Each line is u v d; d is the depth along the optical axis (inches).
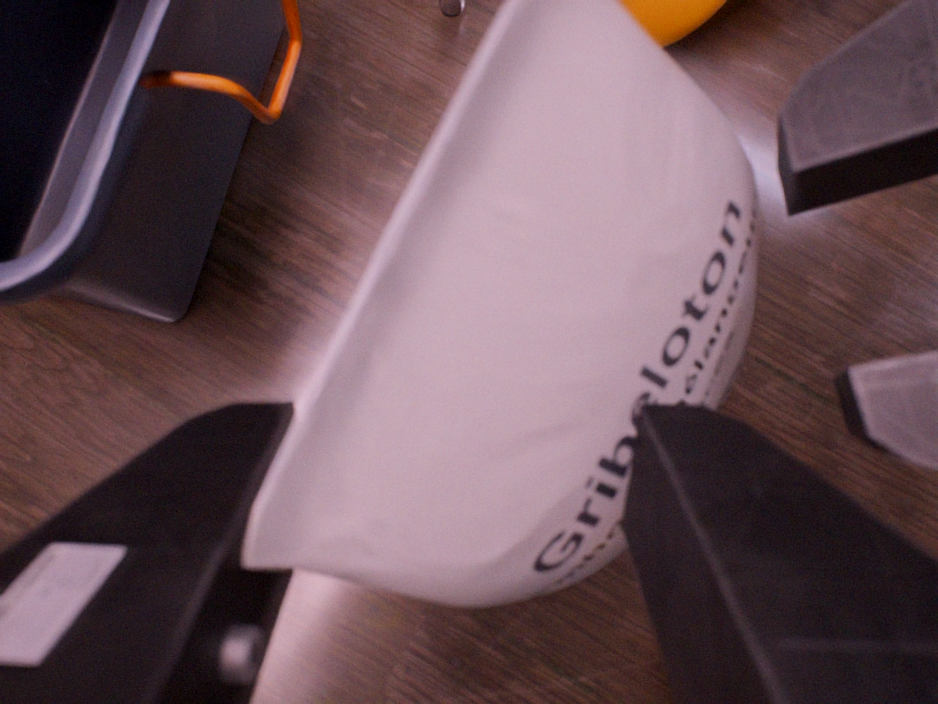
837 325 12.51
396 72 13.07
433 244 2.87
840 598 2.67
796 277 12.65
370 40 13.16
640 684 11.26
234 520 3.10
